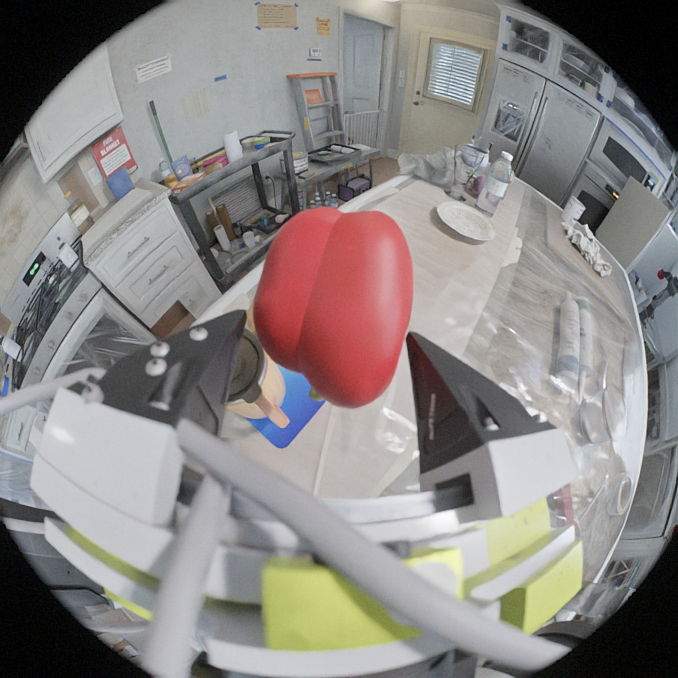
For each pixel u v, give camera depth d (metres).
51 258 0.525
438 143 2.124
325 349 0.081
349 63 1.530
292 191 1.349
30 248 0.364
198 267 1.081
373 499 0.050
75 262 0.532
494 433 0.054
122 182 0.649
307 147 1.582
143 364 0.051
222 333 0.074
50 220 0.428
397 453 0.286
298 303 0.084
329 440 0.295
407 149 2.454
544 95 0.569
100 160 0.502
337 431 0.300
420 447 0.081
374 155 1.687
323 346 0.082
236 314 0.089
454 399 0.067
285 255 0.083
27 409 0.347
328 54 0.957
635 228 0.499
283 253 0.084
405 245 0.090
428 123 1.961
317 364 0.084
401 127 2.199
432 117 1.859
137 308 0.872
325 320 0.080
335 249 0.081
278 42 0.650
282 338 0.087
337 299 0.079
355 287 0.079
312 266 0.082
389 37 1.000
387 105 1.935
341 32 0.755
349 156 1.491
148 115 0.570
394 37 0.983
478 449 0.052
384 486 0.267
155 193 0.667
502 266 0.446
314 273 0.083
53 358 0.487
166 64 0.347
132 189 0.736
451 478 0.061
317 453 0.287
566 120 0.608
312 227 0.083
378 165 2.512
